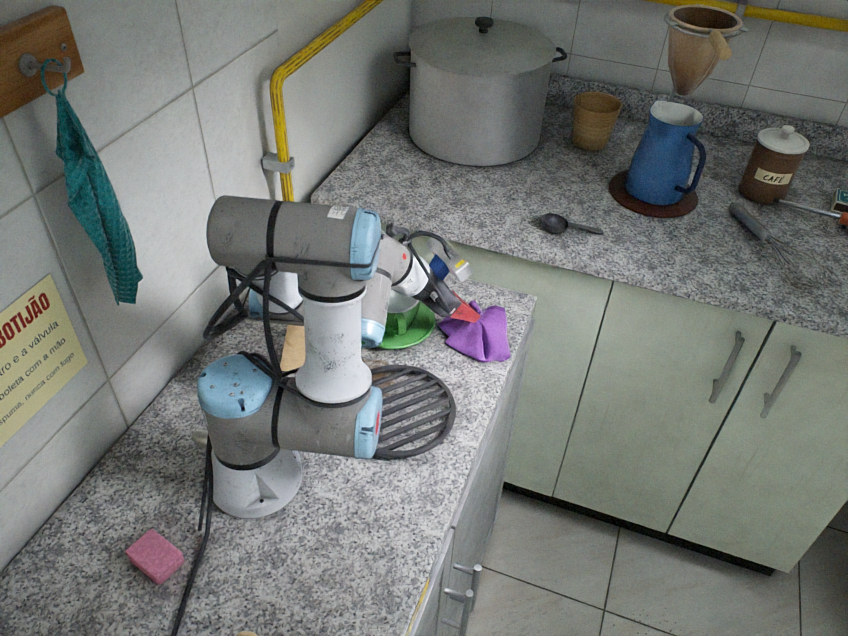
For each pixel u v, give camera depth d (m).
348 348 0.779
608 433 1.545
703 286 1.202
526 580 1.726
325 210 0.711
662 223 1.339
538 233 1.299
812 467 1.401
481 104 1.371
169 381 1.111
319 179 1.456
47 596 0.842
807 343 1.224
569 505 1.862
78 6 0.754
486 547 1.711
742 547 1.632
